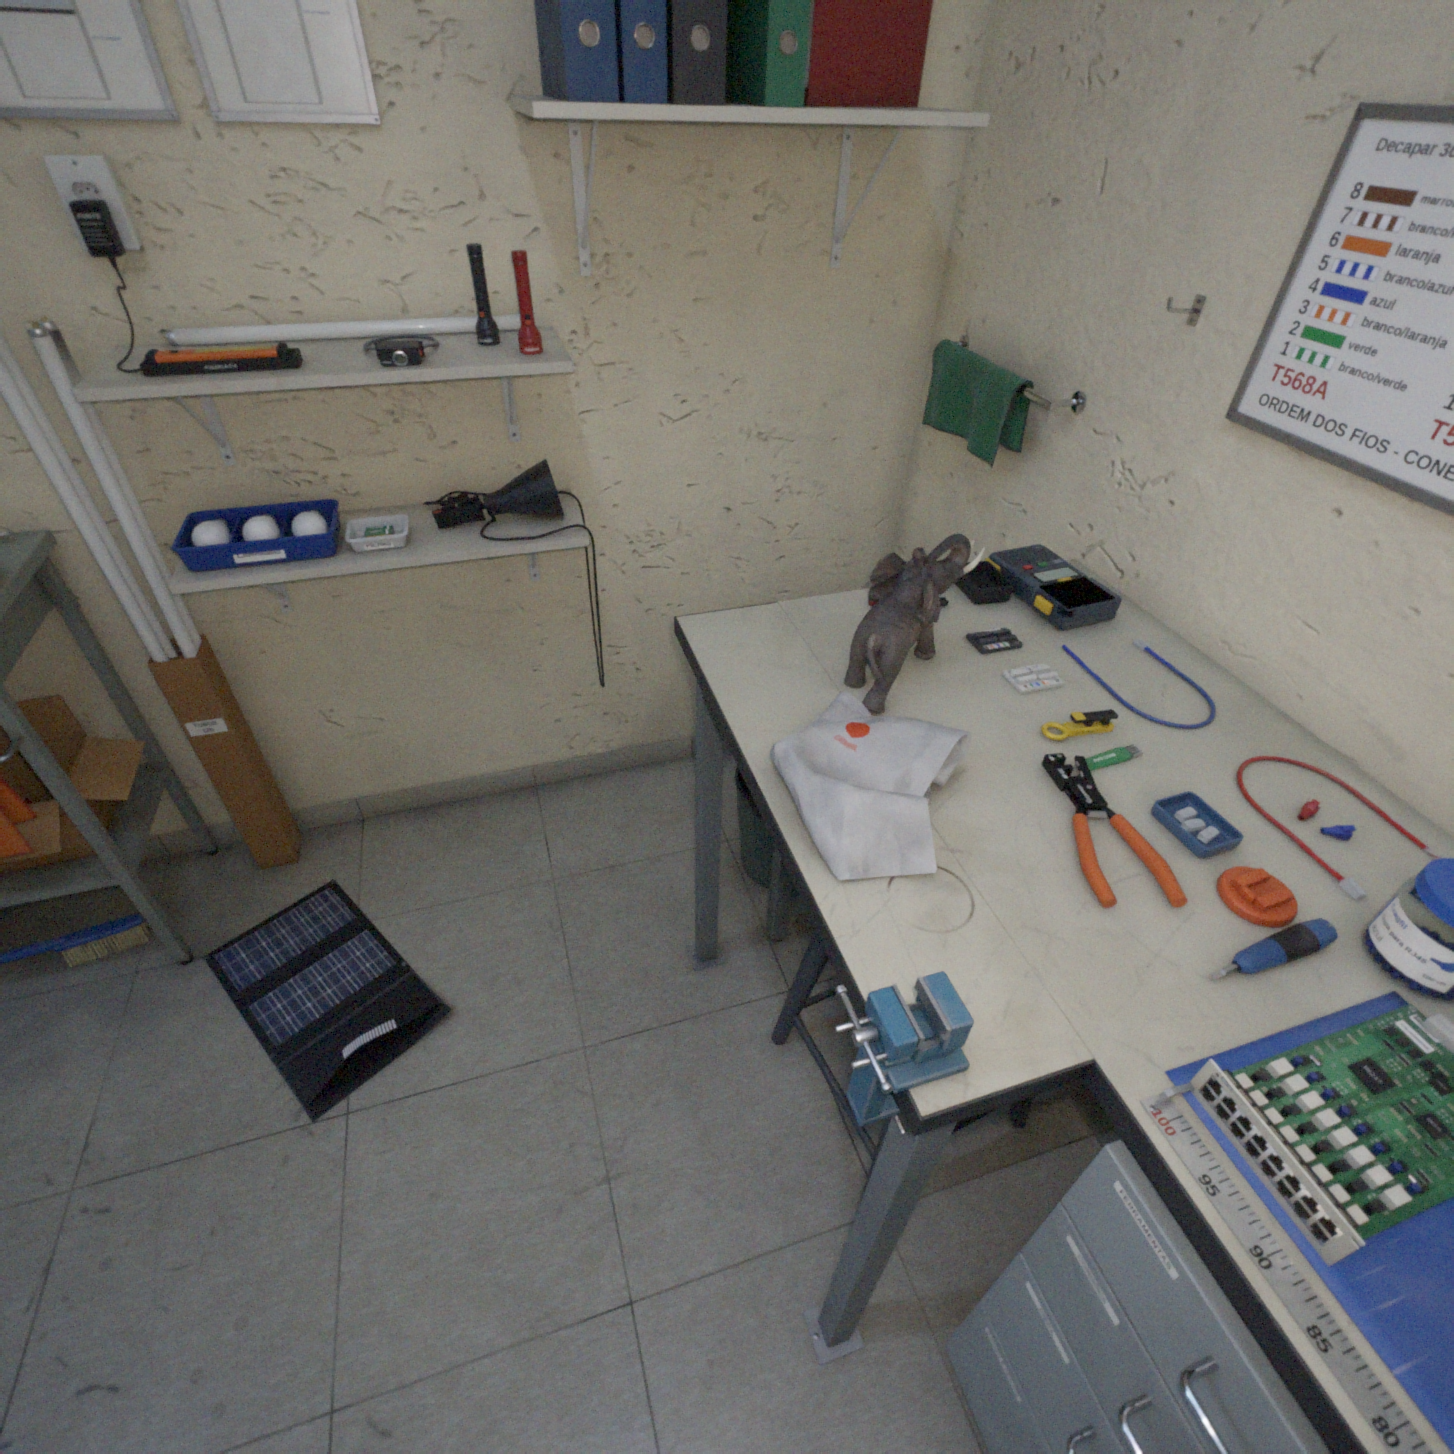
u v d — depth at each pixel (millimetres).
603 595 1865
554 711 2035
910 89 1294
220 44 1114
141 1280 1266
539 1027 1619
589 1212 1359
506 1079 1534
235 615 1629
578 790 2155
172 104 1134
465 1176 1398
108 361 1226
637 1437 1137
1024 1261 876
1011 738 1013
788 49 1110
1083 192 1248
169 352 1182
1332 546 974
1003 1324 950
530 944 1772
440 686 1884
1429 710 902
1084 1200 743
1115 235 1203
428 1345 1212
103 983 1669
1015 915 797
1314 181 921
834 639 1180
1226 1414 610
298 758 1888
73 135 1130
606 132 1316
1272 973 753
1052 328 1363
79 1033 1582
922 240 1581
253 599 1620
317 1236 1320
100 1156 1407
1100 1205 720
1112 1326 735
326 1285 1268
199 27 1098
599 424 1613
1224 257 1042
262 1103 1486
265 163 1211
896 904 804
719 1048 1595
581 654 1950
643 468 1700
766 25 1065
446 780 2067
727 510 1825
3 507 1386
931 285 1644
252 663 1705
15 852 1341
